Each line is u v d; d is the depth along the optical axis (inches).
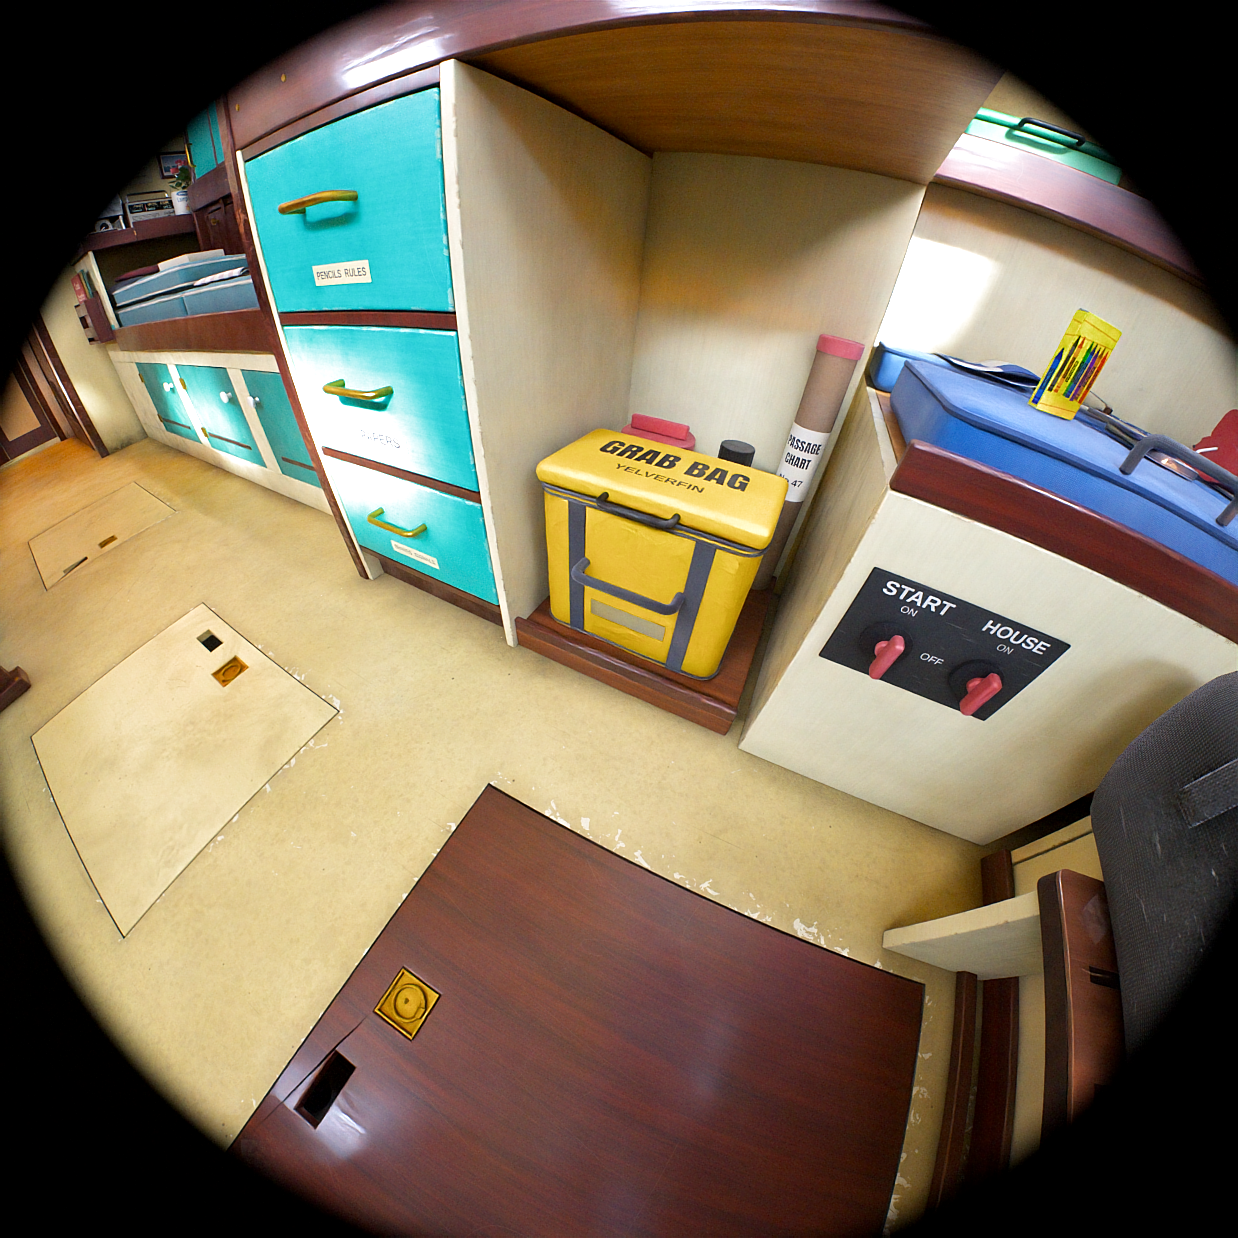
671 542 18.44
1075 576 9.72
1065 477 9.07
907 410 14.40
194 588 27.60
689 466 19.89
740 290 20.91
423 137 9.23
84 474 42.09
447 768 20.35
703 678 23.60
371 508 23.74
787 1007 13.97
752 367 23.47
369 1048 11.53
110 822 14.74
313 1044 11.15
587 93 10.81
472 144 9.61
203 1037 10.11
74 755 16.48
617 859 18.06
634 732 23.05
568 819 19.21
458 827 18.32
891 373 21.83
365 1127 9.56
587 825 19.09
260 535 33.33
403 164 9.99
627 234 19.27
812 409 21.30
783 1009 13.92
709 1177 9.62
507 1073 11.74
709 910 16.72
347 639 25.78
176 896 13.52
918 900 17.10
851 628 14.39
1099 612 9.87
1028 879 15.18
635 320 24.26
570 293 17.52
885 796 19.83
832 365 19.38
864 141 11.32
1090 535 8.91
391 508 22.75
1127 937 6.31
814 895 17.32
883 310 18.49
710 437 27.58
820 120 10.52
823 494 28.39
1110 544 8.73
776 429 25.29
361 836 17.32
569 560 21.98
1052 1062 5.86
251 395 29.86
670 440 24.80
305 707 21.73
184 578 28.30
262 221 13.11
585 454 19.84
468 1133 10.09
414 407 16.93
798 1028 13.39
